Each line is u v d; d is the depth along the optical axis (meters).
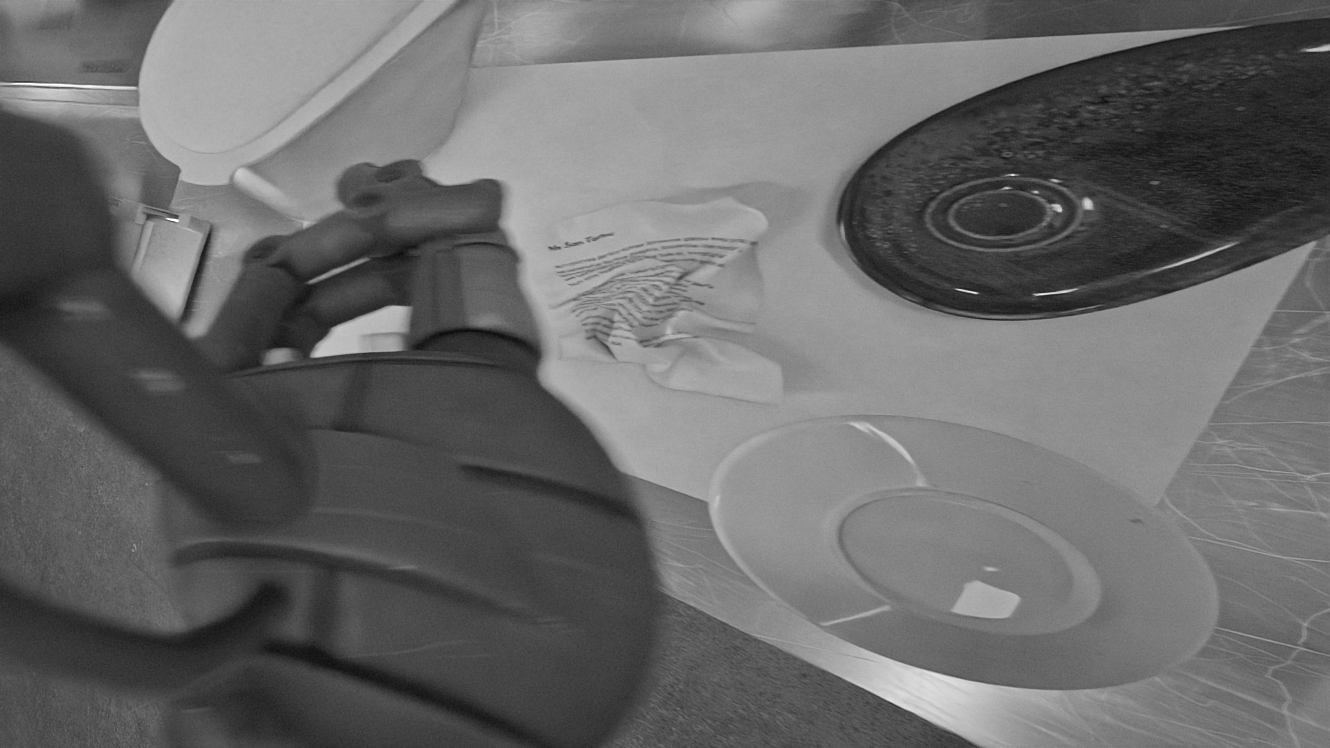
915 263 0.225
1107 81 0.198
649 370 0.275
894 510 0.220
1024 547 0.200
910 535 0.217
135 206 0.485
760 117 0.262
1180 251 0.187
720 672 0.780
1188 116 0.188
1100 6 0.203
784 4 0.258
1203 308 0.187
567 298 0.302
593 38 0.309
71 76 0.581
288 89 0.205
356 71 0.192
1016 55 0.215
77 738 1.766
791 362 0.251
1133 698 0.193
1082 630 0.192
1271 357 0.179
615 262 0.295
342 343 0.404
